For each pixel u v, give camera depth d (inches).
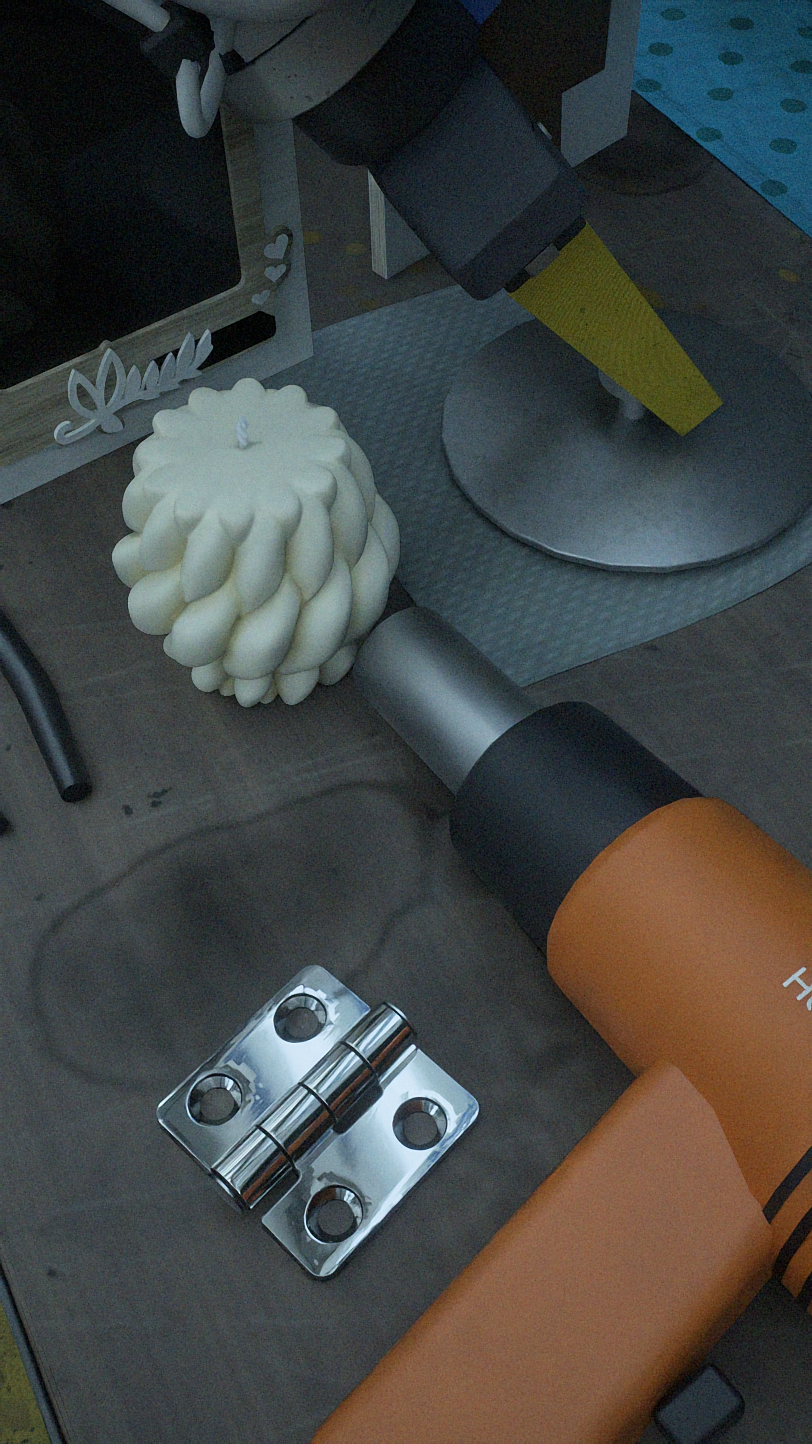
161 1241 14.44
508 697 16.12
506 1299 12.37
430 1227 14.48
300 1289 14.14
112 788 17.73
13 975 16.23
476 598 19.45
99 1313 14.03
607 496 19.85
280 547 15.95
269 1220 14.37
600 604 19.35
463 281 15.39
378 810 17.48
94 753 18.05
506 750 15.15
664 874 13.72
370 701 17.23
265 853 17.14
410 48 14.87
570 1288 12.32
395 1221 14.52
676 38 28.04
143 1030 15.81
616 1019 13.85
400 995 16.01
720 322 22.89
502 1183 14.73
